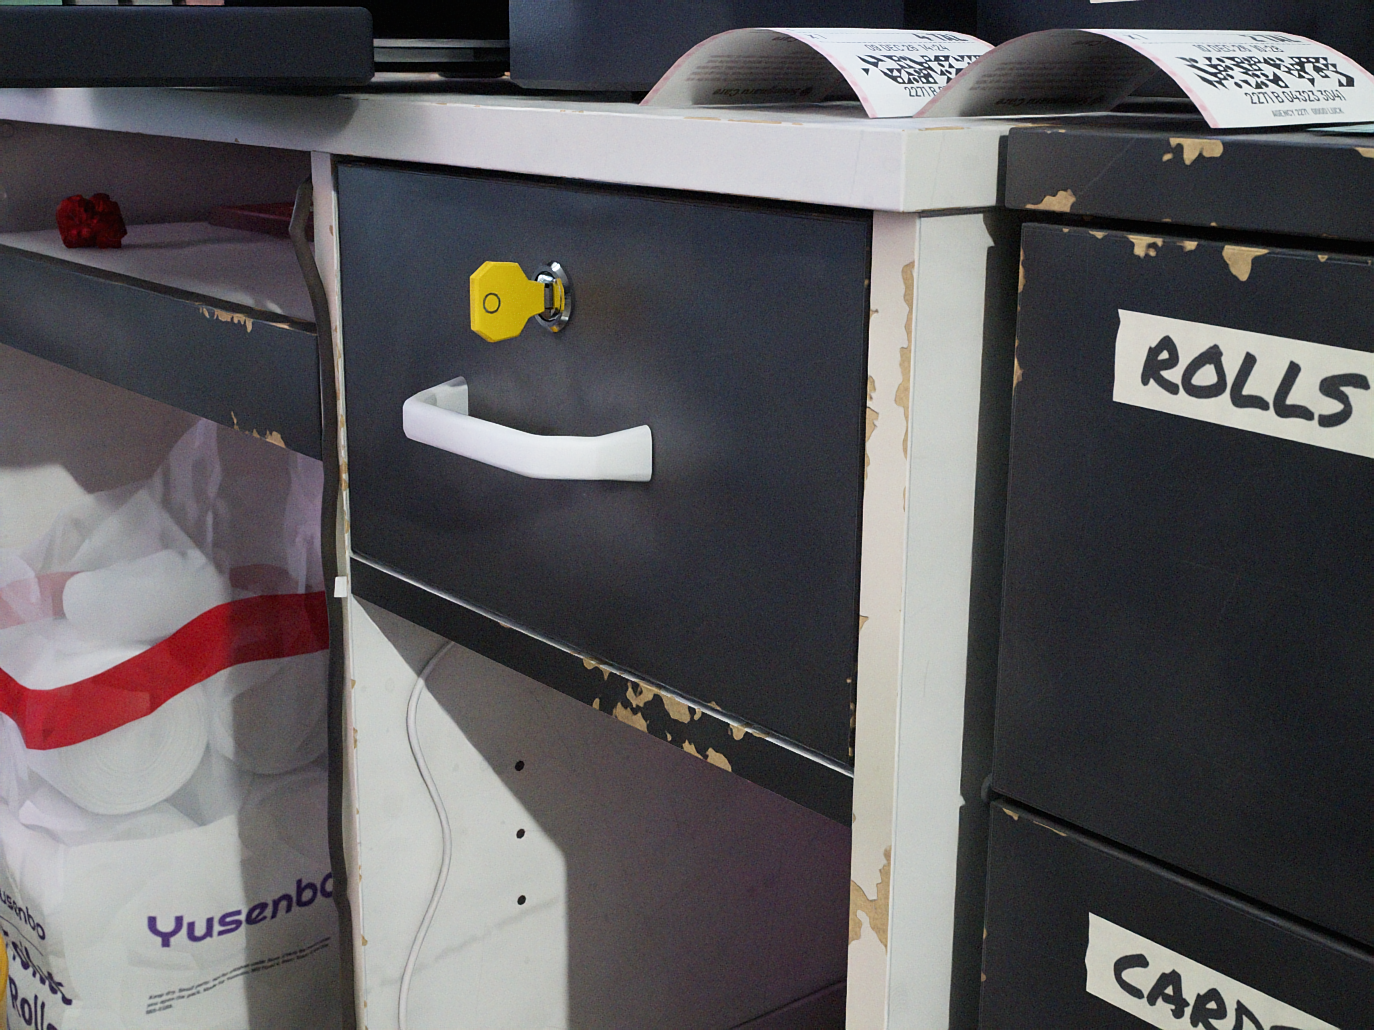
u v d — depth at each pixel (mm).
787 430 501
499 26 950
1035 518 461
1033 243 448
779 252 493
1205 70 428
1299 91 440
